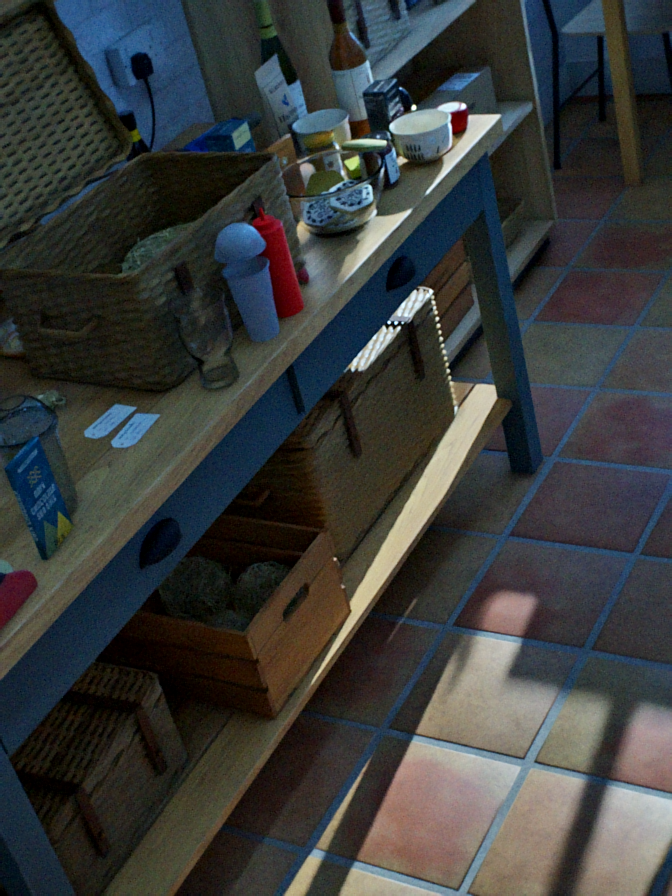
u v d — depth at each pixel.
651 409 3.428
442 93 3.820
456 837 2.473
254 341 2.325
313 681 2.579
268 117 2.899
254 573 2.694
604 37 5.058
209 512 2.207
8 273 2.270
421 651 2.894
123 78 3.046
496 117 2.901
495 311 3.094
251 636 2.425
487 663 2.820
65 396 2.318
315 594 2.595
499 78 4.044
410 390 3.018
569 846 2.400
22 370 2.435
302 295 2.425
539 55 4.974
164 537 2.081
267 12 2.950
